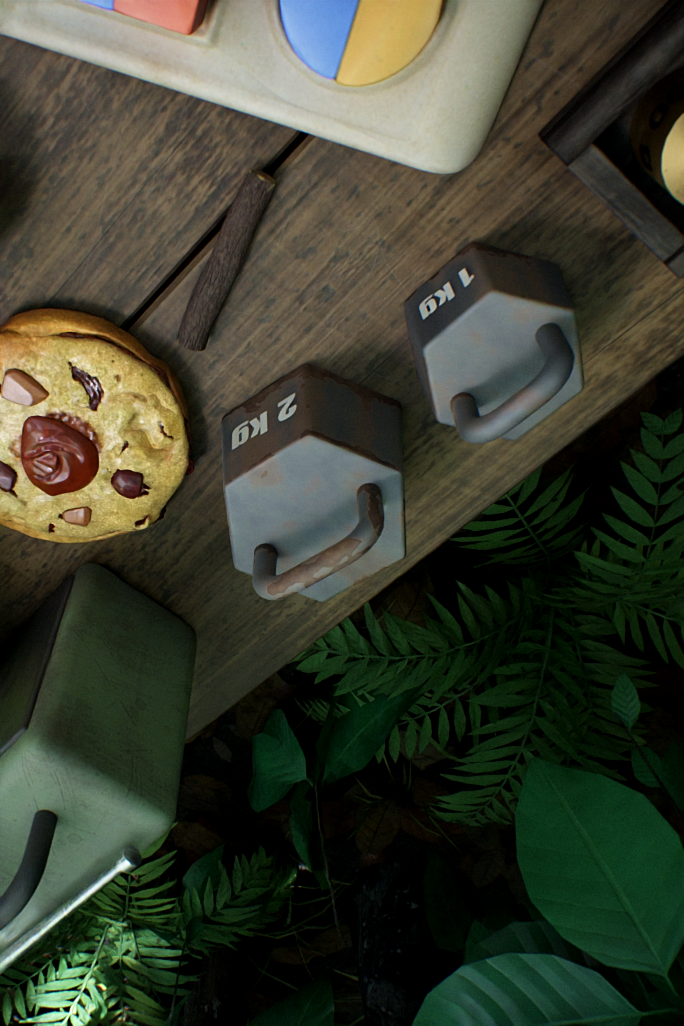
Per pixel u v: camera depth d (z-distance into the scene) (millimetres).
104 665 431
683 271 368
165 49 356
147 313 421
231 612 498
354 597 488
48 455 424
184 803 1685
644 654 1457
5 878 419
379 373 426
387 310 411
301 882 1771
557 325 362
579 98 358
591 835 770
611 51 356
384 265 402
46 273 414
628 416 1263
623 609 1305
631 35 353
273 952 1824
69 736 390
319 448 383
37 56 371
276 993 1945
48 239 407
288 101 358
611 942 725
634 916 729
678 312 403
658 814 751
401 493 391
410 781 1572
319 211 393
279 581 377
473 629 1208
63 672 413
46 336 410
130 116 380
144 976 1774
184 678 461
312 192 389
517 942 794
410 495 456
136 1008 1718
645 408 1255
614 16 350
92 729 401
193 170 388
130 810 393
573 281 400
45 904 426
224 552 479
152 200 395
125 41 357
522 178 381
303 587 375
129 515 445
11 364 411
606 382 421
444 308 376
